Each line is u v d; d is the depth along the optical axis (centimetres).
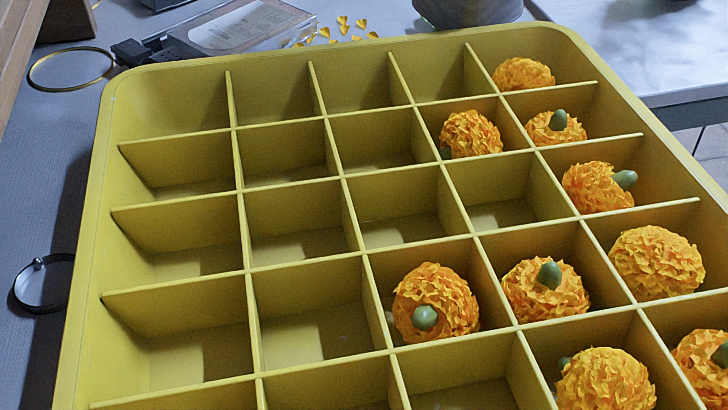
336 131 42.0
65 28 56.2
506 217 39.9
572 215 34.8
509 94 42.9
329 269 32.7
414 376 29.8
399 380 27.3
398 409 27.8
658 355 28.6
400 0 62.1
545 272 31.6
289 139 41.6
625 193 37.8
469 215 40.0
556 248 35.3
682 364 29.7
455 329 31.3
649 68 59.6
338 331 33.8
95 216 34.1
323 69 46.9
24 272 36.8
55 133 47.2
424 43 47.6
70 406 26.1
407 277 32.6
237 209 36.8
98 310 30.5
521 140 40.1
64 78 52.6
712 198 34.7
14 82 35.0
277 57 46.0
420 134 41.0
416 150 42.6
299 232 39.1
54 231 39.8
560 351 30.9
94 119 48.4
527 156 38.6
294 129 41.2
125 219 35.6
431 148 38.9
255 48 52.7
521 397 29.6
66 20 55.8
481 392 31.1
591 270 33.6
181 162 41.1
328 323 34.2
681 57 60.9
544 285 31.8
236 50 51.8
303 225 38.6
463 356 29.5
